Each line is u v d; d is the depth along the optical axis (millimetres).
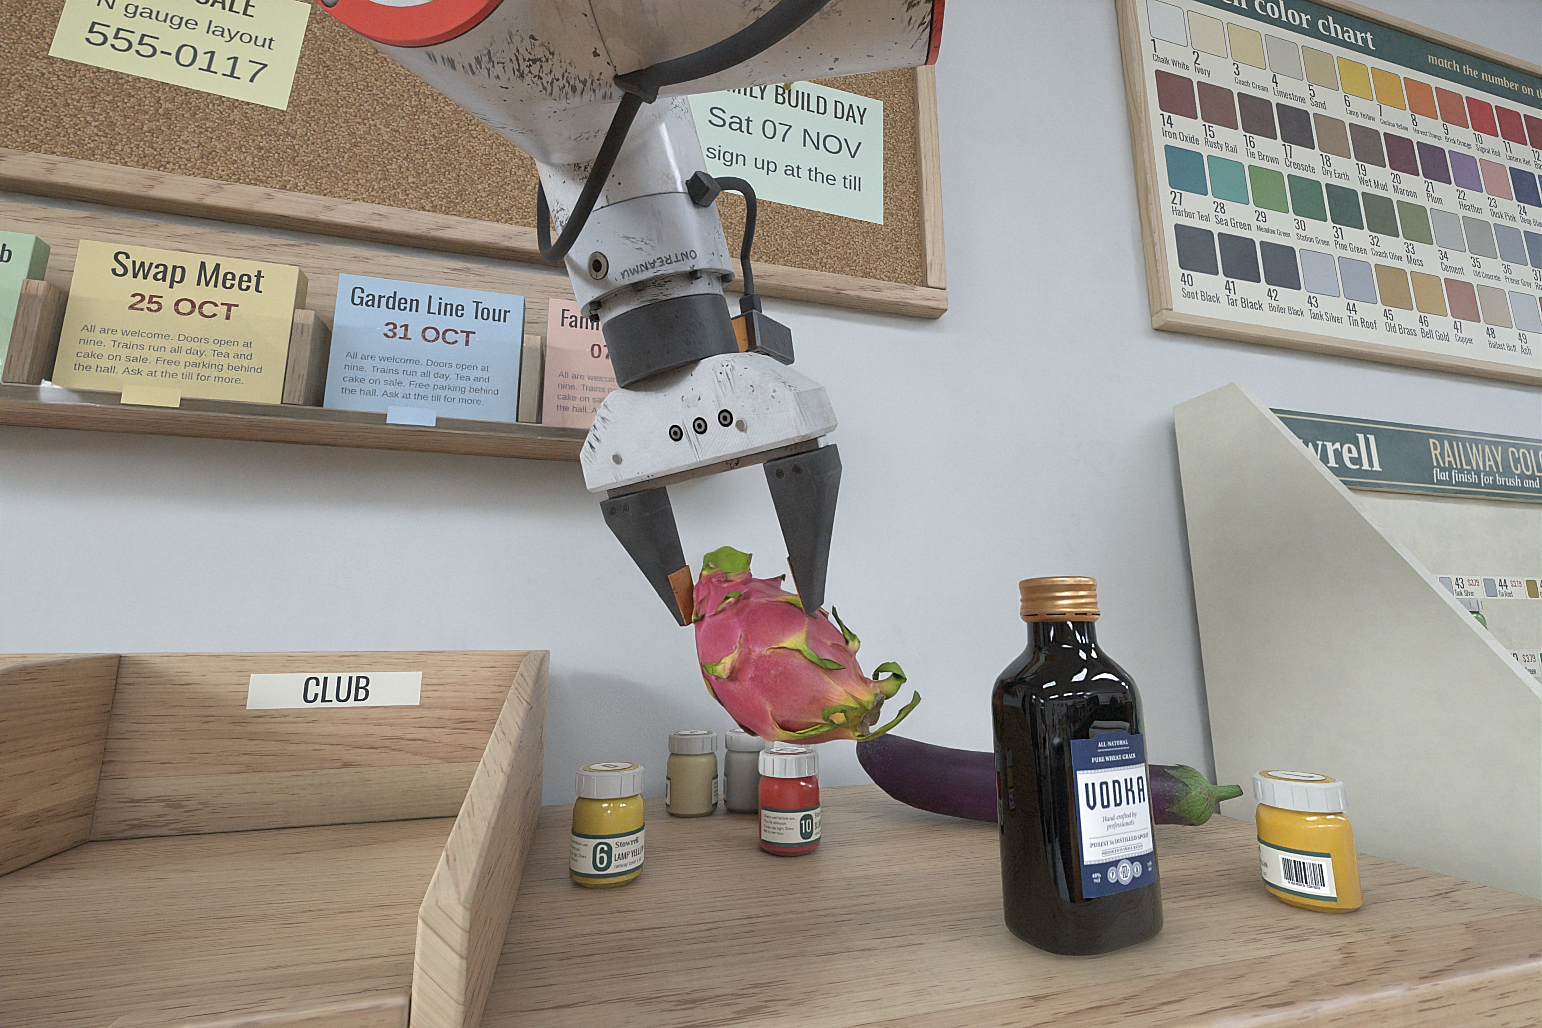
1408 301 859
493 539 523
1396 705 507
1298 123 862
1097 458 695
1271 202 821
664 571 368
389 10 188
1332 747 549
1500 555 798
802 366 622
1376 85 923
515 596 520
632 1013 210
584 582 535
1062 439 688
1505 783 445
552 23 201
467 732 461
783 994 221
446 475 522
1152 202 756
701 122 623
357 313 481
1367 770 524
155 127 498
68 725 377
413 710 455
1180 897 302
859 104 676
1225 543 650
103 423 447
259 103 520
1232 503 644
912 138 688
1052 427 687
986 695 613
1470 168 949
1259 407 625
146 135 496
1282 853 294
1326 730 554
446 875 179
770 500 590
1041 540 659
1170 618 685
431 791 449
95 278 439
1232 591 640
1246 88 846
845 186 654
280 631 474
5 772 337
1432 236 897
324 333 479
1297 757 575
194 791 415
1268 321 783
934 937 263
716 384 311
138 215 496
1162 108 798
